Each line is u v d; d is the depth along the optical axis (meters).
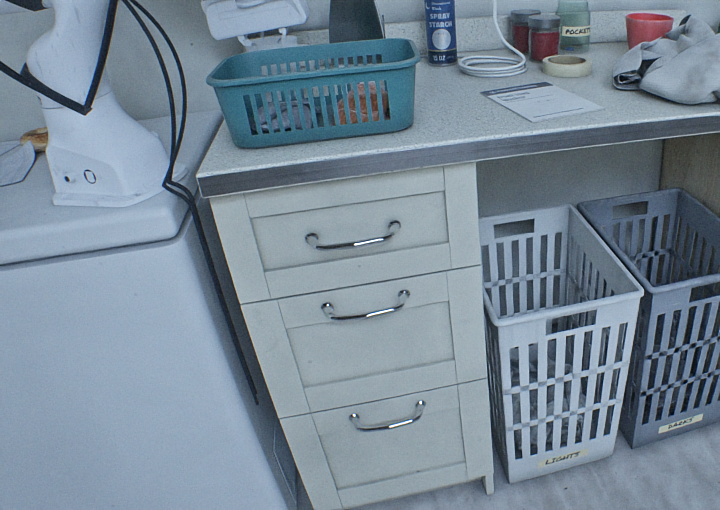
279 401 0.972
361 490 1.138
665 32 1.223
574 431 1.304
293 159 0.769
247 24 1.050
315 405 1.001
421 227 0.917
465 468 1.203
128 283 0.782
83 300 0.768
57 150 0.742
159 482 0.961
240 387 0.971
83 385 0.826
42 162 0.912
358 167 0.799
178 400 0.897
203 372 0.889
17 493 0.873
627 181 1.706
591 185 1.672
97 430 0.871
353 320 0.896
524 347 1.122
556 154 1.590
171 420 0.910
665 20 1.207
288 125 0.813
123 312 0.798
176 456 0.947
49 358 0.787
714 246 1.440
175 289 0.811
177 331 0.842
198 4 1.139
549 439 1.392
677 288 1.167
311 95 0.782
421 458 1.158
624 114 0.934
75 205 0.755
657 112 0.945
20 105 1.091
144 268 0.781
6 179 0.839
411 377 1.040
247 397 1.005
